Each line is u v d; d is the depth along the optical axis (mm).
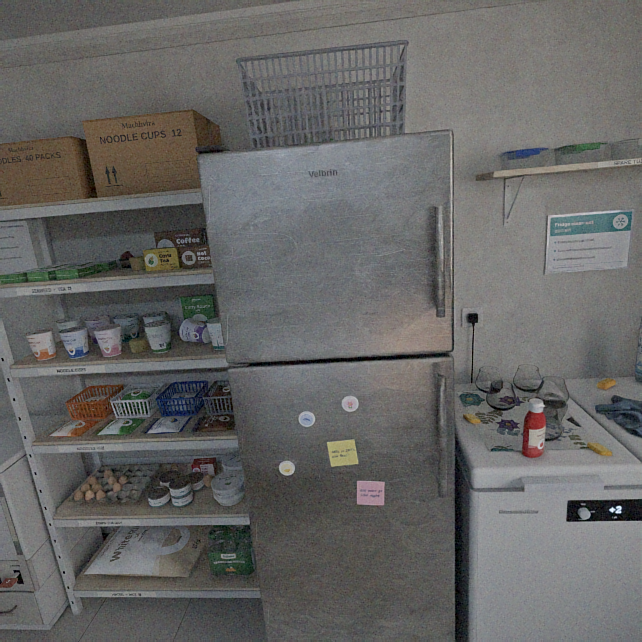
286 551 1281
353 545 1257
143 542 1923
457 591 1491
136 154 1382
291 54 1091
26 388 2035
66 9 1452
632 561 1213
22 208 1414
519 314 1761
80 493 1802
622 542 1199
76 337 1572
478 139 1603
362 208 1006
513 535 1221
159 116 1348
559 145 1587
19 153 1412
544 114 1564
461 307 1772
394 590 1287
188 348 1603
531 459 1197
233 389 1155
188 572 1812
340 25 1535
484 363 1827
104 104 1674
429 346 1081
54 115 1700
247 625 1752
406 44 1079
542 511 1193
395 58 1554
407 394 1120
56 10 1453
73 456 1981
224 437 1585
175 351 1580
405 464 1174
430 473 1175
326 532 1252
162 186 1404
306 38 1560
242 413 1172
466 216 1677
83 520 1730
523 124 1578
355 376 1118
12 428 1886
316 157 985
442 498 1192
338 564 1279
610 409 1387
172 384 1914
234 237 1048
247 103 1167
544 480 1141
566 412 1429
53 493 1843
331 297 1068
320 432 1168
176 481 1765
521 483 1170
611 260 1672
